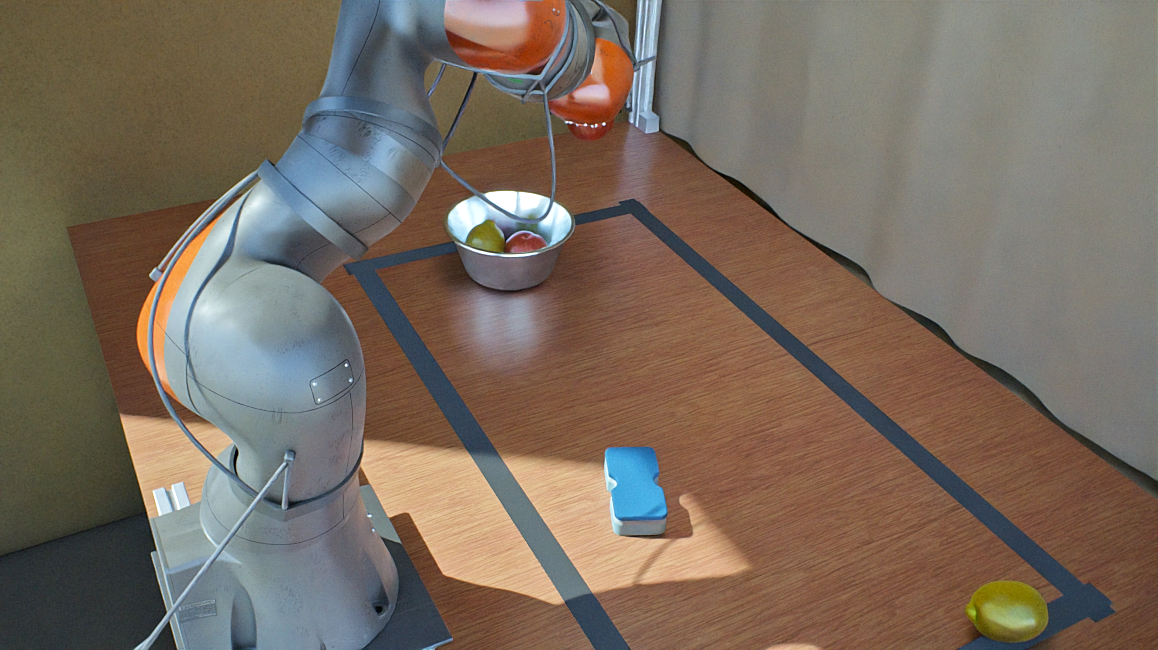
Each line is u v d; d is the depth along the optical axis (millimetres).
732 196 2241
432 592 1334
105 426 2355
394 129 1031
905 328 1862
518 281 1878
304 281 1023
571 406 1647
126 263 1928
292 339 974
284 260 1053
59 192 2038
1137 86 1424
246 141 2167
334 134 1022
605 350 1771
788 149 2098
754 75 2166
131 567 2395
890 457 1580
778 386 1710
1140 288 1493
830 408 1670
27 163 1982
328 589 1151
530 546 1404
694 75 2362
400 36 1075
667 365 1744
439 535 1413
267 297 985
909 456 1584
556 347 1772
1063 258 1608
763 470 1545
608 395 1673
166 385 1023
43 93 1931
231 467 1064
